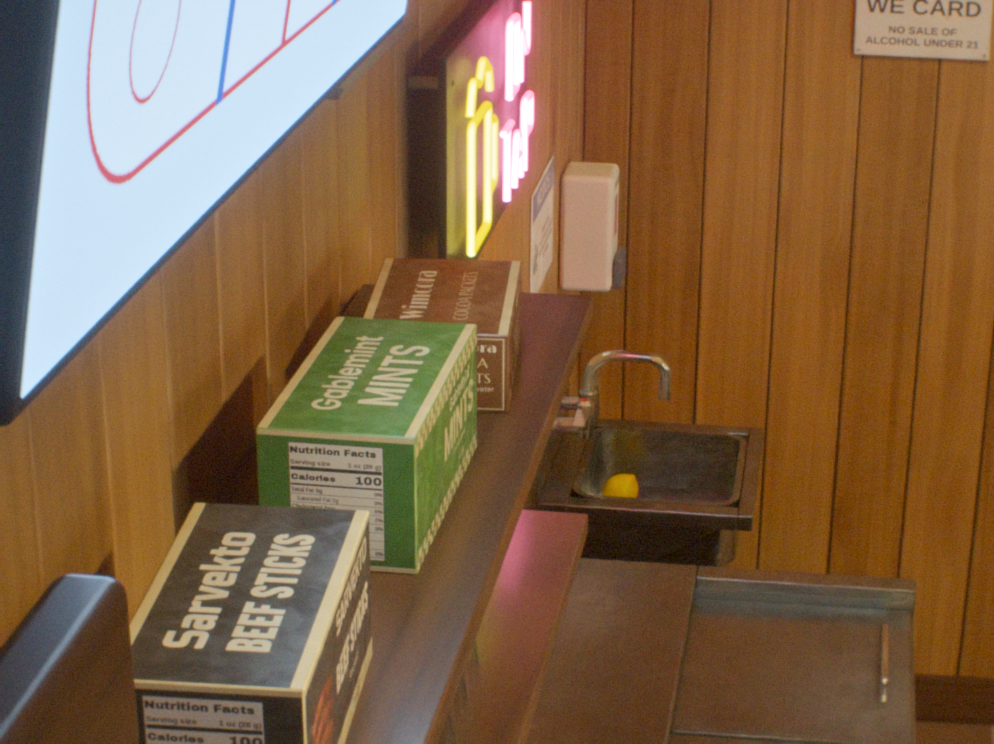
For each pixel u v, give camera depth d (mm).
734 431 4012
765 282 4342
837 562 4555
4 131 982
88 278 1115
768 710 3148
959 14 4069
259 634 1321
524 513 2368
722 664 3278
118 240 1156
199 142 1283
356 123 2240
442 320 1970
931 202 4230
